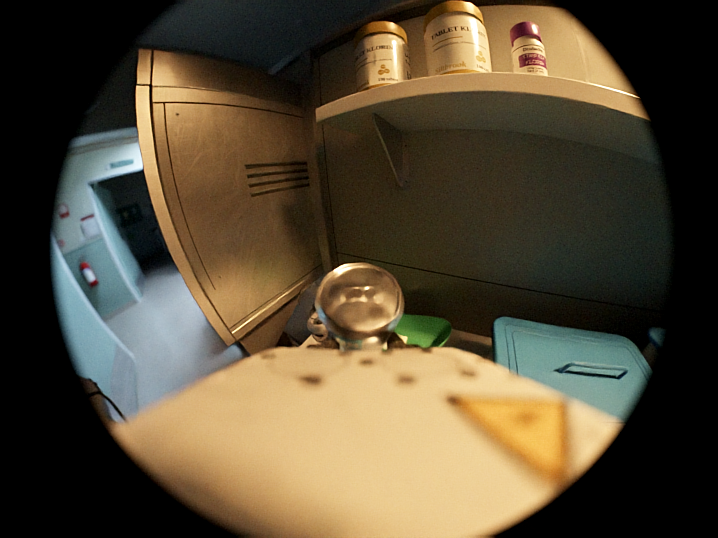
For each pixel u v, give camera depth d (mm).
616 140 67
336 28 202
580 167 140
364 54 145
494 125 176
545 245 218
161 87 96
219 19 465
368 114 183
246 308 315
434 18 92
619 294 136
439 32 99
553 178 174
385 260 417
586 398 72
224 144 219
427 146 267
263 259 345
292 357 55
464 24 81
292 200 390
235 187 261
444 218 306
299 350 68
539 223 213
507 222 246
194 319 1363
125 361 550
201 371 857
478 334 360
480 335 358
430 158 273
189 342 1079
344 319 106
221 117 197
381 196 354
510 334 201
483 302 325
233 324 287
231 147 232
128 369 533
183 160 168
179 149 157
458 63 109
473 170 245
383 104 153
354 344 106
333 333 104
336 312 110
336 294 121
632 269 111
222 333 265
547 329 185
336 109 175
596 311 175
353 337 100
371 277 137
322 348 95
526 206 217
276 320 446
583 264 180
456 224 298
